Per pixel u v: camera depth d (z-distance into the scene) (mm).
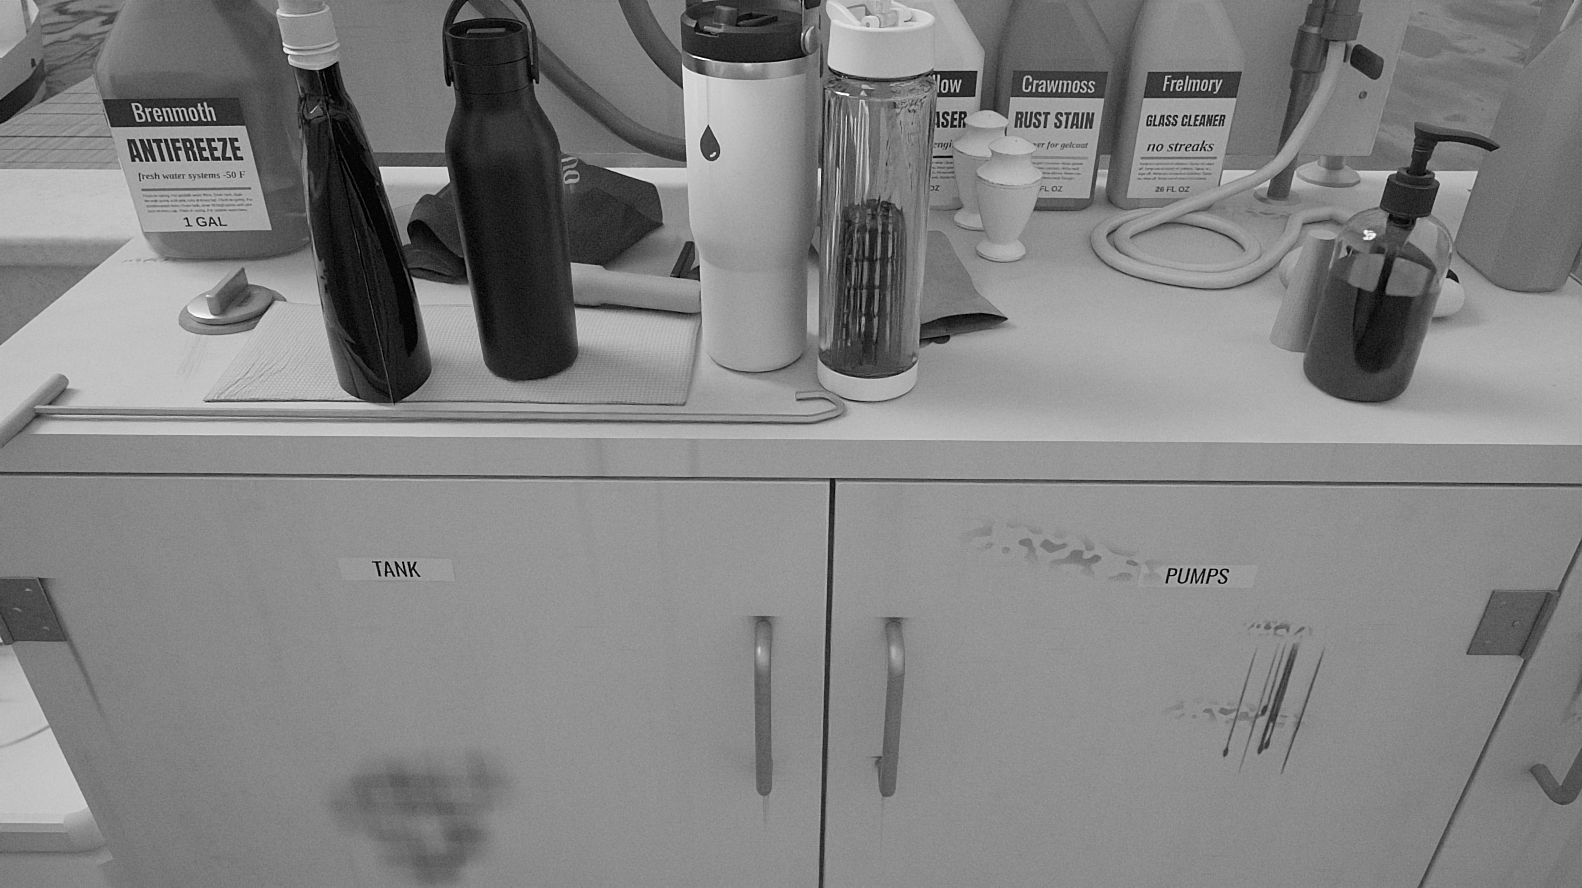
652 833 965
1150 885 992
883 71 672
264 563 815
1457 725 883
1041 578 812
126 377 821
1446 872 977
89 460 769
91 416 777
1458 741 893
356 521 794
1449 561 798
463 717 894
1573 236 907
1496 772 911
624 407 786
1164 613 827
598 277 896
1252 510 778
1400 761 905
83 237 1248
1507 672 853
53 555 814
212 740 912
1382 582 809
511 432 759
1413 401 792
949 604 826
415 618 840
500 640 851
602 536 797
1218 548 795
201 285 950
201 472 773
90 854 1121
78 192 1353
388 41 1076
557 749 912
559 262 776
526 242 751
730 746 907
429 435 756
